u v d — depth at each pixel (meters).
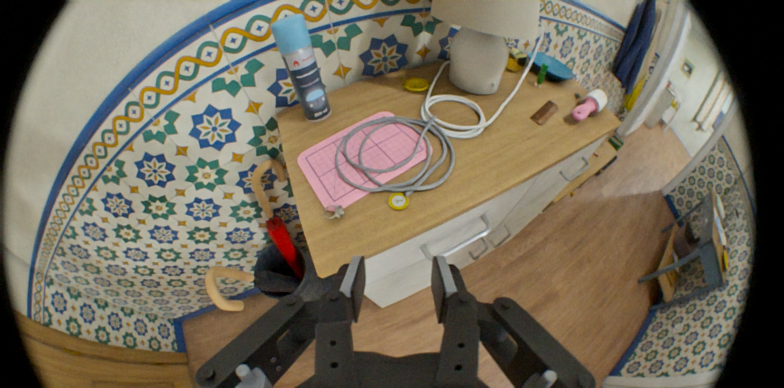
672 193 0.968
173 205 0.458
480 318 0.082
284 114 0.405
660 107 1.195
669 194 1.016
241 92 0.347
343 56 0.381
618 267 0.972
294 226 0.811
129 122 0.236
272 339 0.071
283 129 0.381
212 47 0.245
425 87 0.397
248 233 0.719
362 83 0.427
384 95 0.397
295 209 0.732
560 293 0.998
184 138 0.349
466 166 0.302
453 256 0.619
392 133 0.340
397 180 0.301
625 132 1.479
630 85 0.632
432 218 0.270
